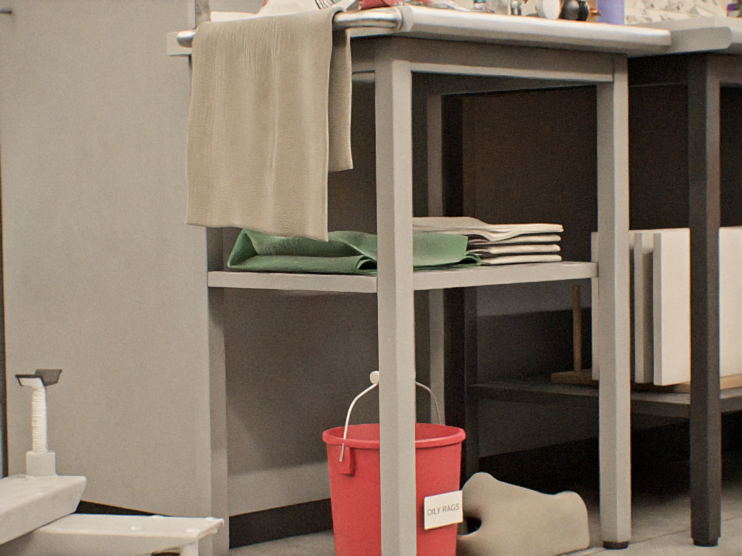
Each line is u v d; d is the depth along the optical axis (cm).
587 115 384.1
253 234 300.6
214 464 307.5
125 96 325.7
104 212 331.7
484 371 362.2
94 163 333.1
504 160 364.9
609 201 314.5
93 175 333.5
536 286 373.3
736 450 436.2
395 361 275.2
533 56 297.2
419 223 324.6
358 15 264.1
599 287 316.9
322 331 337.7
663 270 332.7
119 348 330.5
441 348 348.2
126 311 328.5
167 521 267.3
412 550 278.6
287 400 331.7
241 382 323.5
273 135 276.5
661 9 382.4
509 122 365.7
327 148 268.5
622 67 314.1
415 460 289.3
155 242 321.7
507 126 365.3
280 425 330.7
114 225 329.8
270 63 277.0
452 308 357.7
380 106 274.9
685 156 410.5
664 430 415.4
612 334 315.4
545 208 374.7
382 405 277.6
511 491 313.2
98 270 333.8
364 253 308.7
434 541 292.6
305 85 271.4
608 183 314.4
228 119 283.1
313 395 336.5
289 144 274.5
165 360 321.3
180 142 315.5
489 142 361.4
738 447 437.9
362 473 290.4
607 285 315.6
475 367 358.3
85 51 333.4
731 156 424.0
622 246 315.4
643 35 306.4
